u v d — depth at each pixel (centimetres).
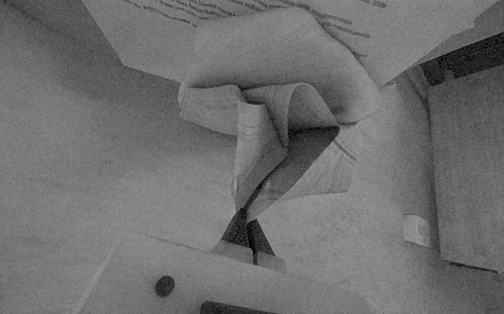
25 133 15.4
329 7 10.0
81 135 17.3
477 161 72.5
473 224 68.2
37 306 14.8
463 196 72.2
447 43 10.7
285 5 10.3
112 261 6.3
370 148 55.1
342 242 41.0
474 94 79.5
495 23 9.4
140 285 6.3
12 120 15.0
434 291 75.8
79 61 17.8
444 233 72.7
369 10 9.8
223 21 10.5
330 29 11.0
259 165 15.2
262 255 11.6
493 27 9.6
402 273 58.9
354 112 13.9
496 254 62.5
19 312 14.2
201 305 6.8
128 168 19.2
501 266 61.0
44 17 14.8
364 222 48.0
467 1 8.7
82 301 5.4
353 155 16.5
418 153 85.6
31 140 15.5
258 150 14.6
